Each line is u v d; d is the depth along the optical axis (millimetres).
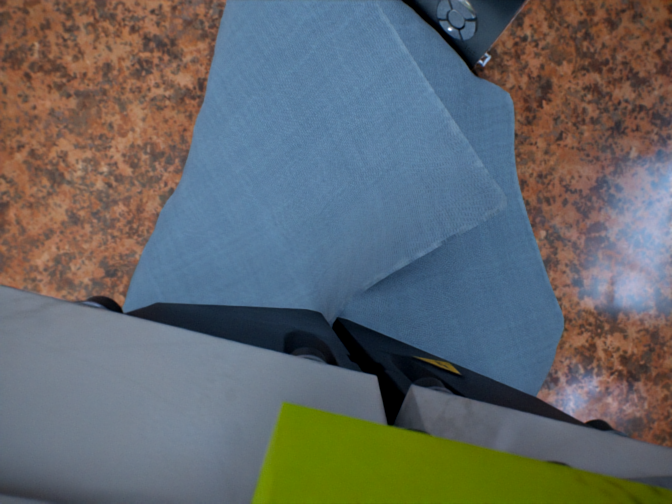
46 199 139
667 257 143
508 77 140
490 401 52
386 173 109
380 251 91
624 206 142
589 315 143
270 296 121
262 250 124
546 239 142
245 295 123
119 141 139
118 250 140
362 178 114
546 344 132
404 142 108
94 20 138
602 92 141
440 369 66
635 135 142
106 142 139
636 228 142
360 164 115
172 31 138
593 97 141
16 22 138
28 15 138
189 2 138
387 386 50
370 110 114
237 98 117
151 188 140
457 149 96
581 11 140
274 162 121
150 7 138
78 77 138
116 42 138
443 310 133
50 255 140
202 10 138
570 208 142
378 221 102
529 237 140
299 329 68
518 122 141
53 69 138
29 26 138
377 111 113
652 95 141
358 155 115
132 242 140
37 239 139
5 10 137
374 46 112
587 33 140
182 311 56
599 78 141
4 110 138
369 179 113
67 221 139
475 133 132
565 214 142
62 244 140
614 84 141
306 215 120
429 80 123
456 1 106
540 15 140
